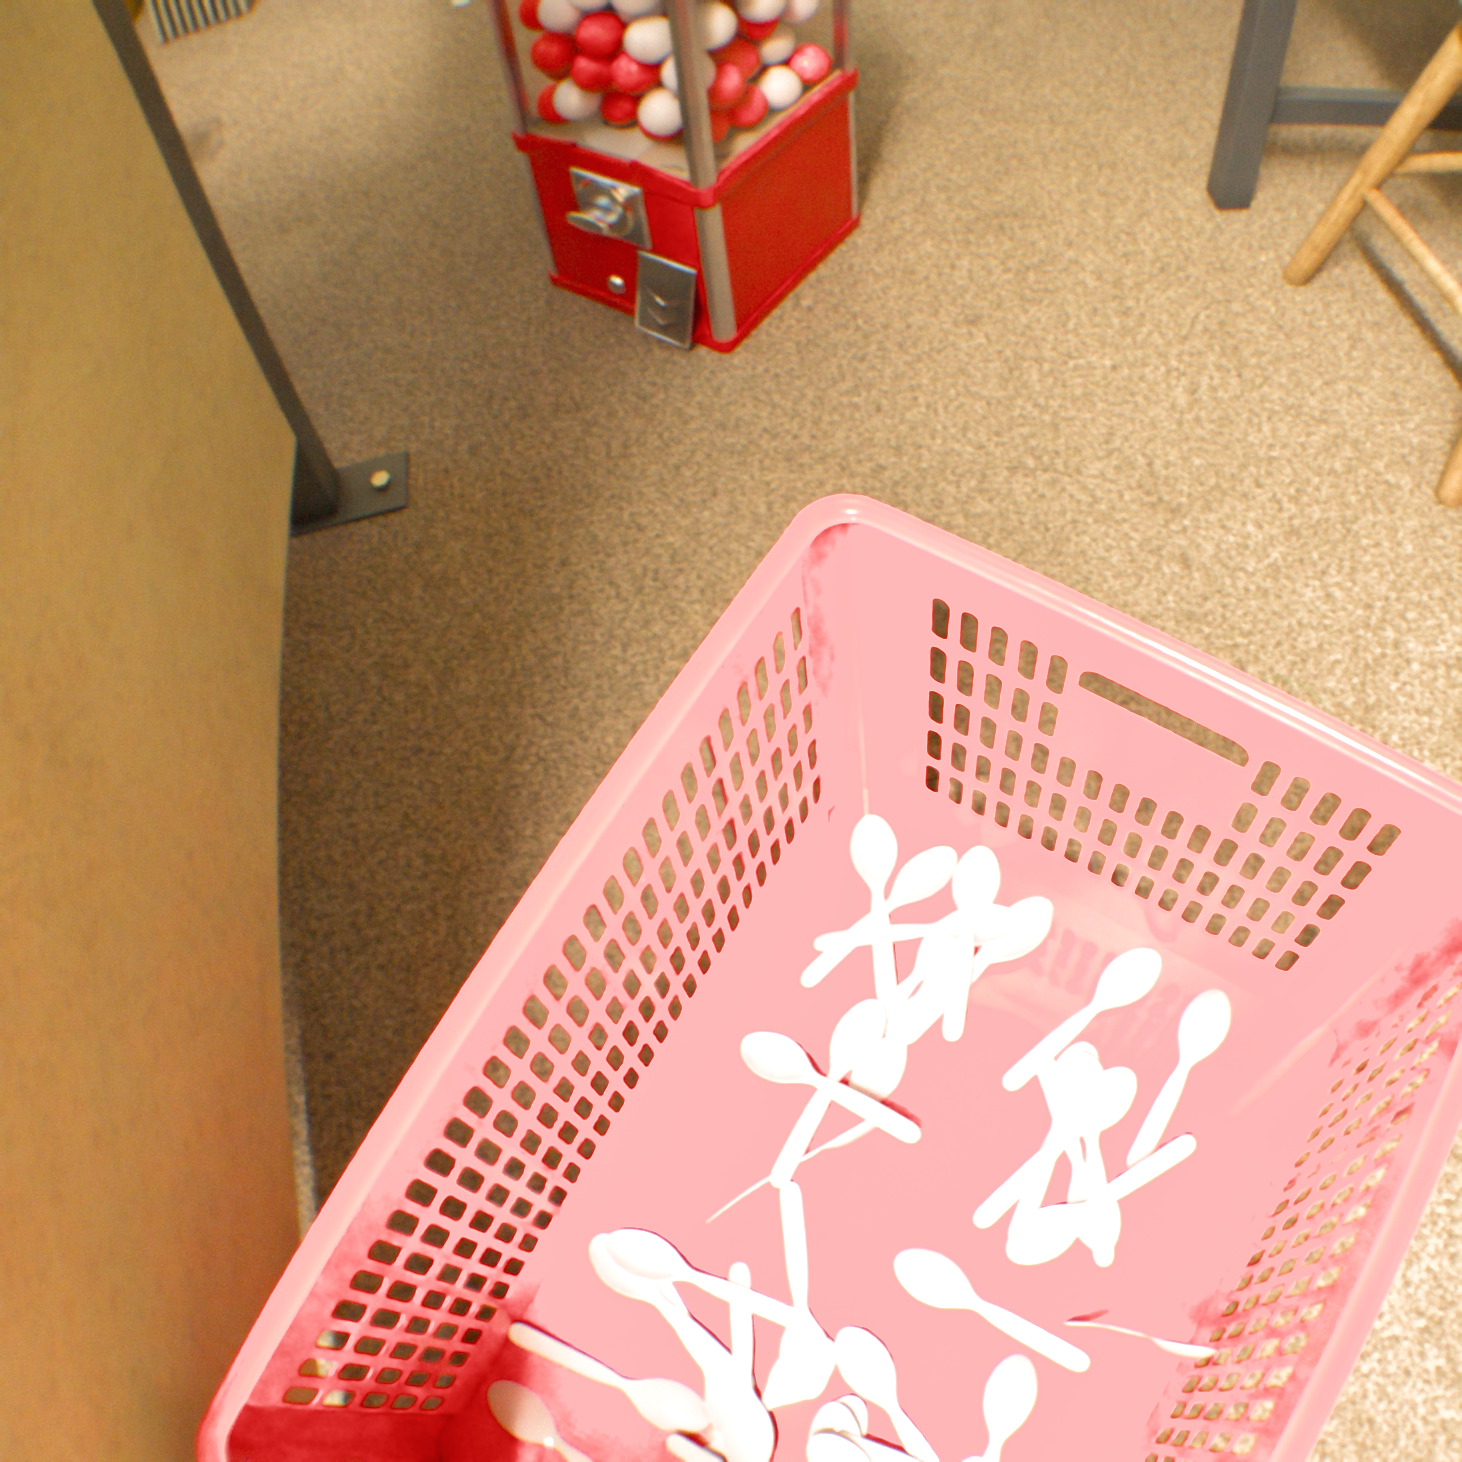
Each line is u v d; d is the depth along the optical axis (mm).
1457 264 1293
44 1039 517
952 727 851
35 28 522
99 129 612
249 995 785
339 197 1341
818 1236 891
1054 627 693
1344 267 1280
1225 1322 778
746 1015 952
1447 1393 854
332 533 1138
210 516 821
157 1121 619
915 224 1290
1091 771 1043
